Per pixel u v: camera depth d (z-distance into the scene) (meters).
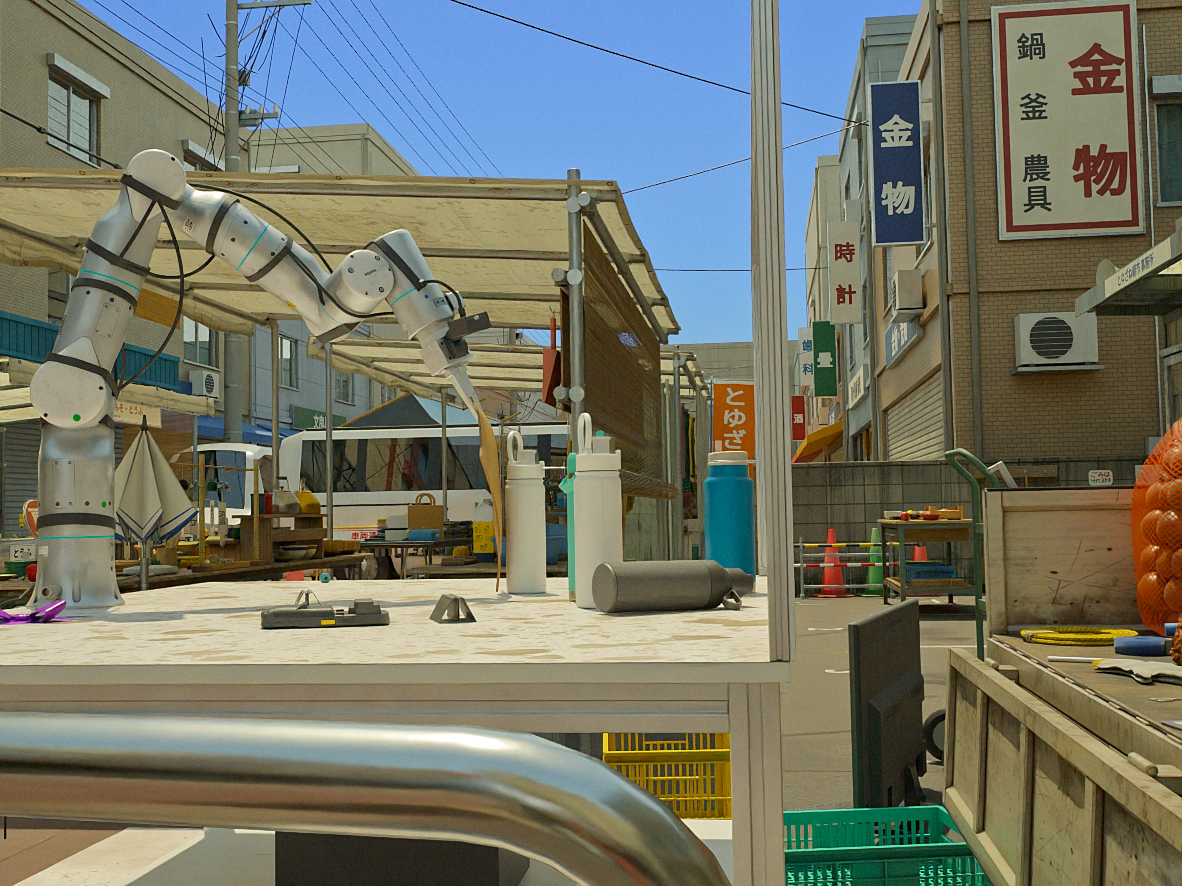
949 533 10.631
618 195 4.593
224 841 2.651
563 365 4.654
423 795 0.265
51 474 2.137
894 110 14.783
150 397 12.234
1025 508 2.519
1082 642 2.263
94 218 5.256
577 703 1.244
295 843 2.169
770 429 1.215
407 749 0.270
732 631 1.508
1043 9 14.011
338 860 2.158
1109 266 9.728
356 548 7.892
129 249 2.135
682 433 10.490
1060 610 2.508
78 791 0.288
